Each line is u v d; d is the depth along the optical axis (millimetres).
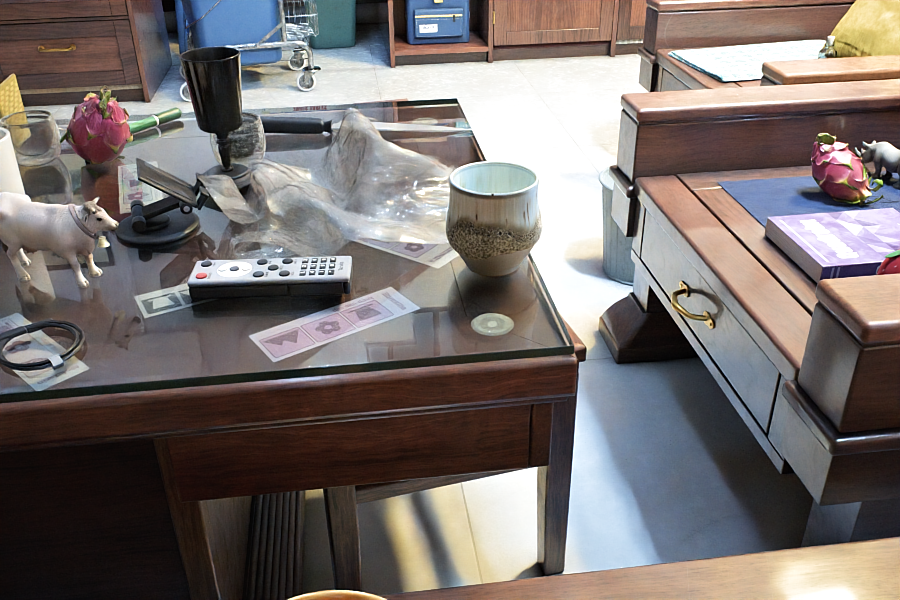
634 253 1555
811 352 950
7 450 701
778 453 1069
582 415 1543
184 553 894
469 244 794
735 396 1177
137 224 896
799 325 1065
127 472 843
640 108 1447
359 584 1123
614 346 1682
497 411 759
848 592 705
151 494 860
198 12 3130
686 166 1507
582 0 3597
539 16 3607
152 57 3346
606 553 1258
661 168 1502
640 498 1356
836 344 899
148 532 884
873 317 850
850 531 1001
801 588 709
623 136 1535
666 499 1353
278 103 3213
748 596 703
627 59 3691
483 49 3641
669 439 1481
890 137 1530
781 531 1290
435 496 1367
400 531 1302
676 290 1317
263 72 3596
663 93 1519
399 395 717
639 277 1678
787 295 1130
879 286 904
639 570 728
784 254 1233
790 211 1358
